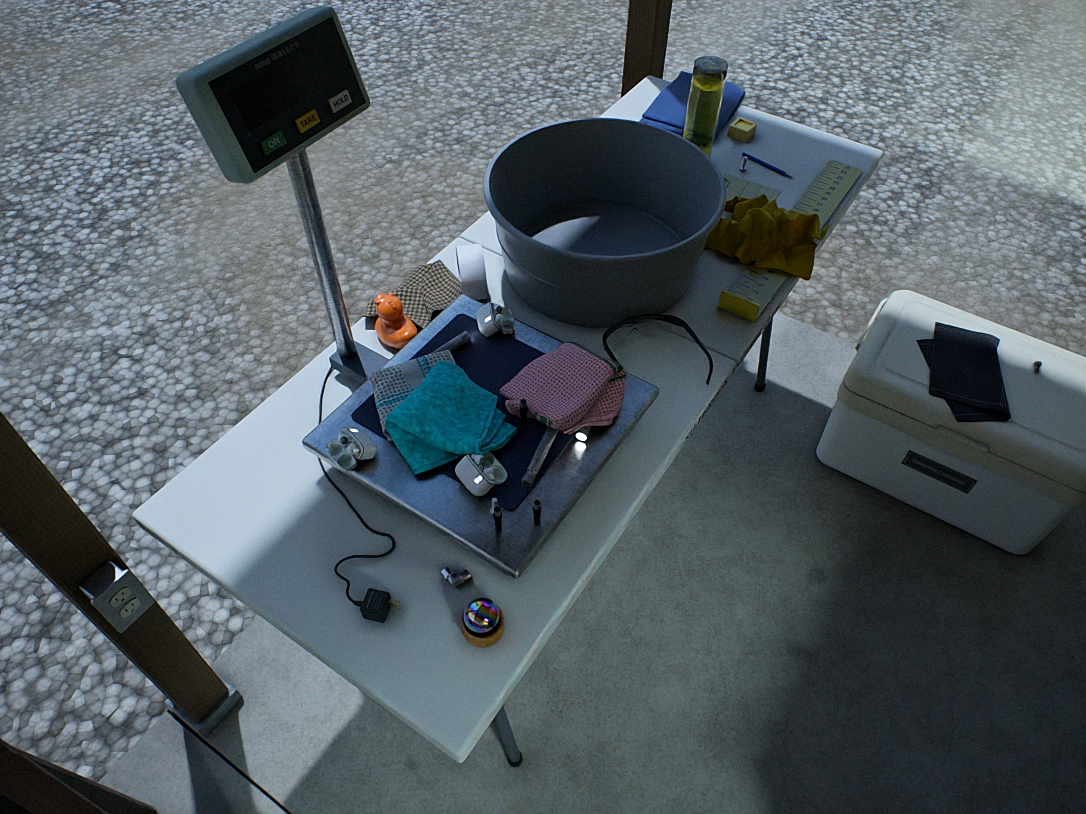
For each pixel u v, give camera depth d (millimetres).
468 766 1712
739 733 1761
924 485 2063
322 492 1279
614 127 1643
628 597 1969
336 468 1229
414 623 1137
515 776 1700
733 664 1862
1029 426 1842
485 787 1685
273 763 1713
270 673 1839
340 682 1827
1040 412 1870
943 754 1737
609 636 1904
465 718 1052
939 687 1831
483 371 1332
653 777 1701
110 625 1349
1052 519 1902
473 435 1206
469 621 1084
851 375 1964
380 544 1219
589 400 1234
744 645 1892
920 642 1901
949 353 1983
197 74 926
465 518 1151
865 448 2095
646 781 1696
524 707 1794
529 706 1796
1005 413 1860
